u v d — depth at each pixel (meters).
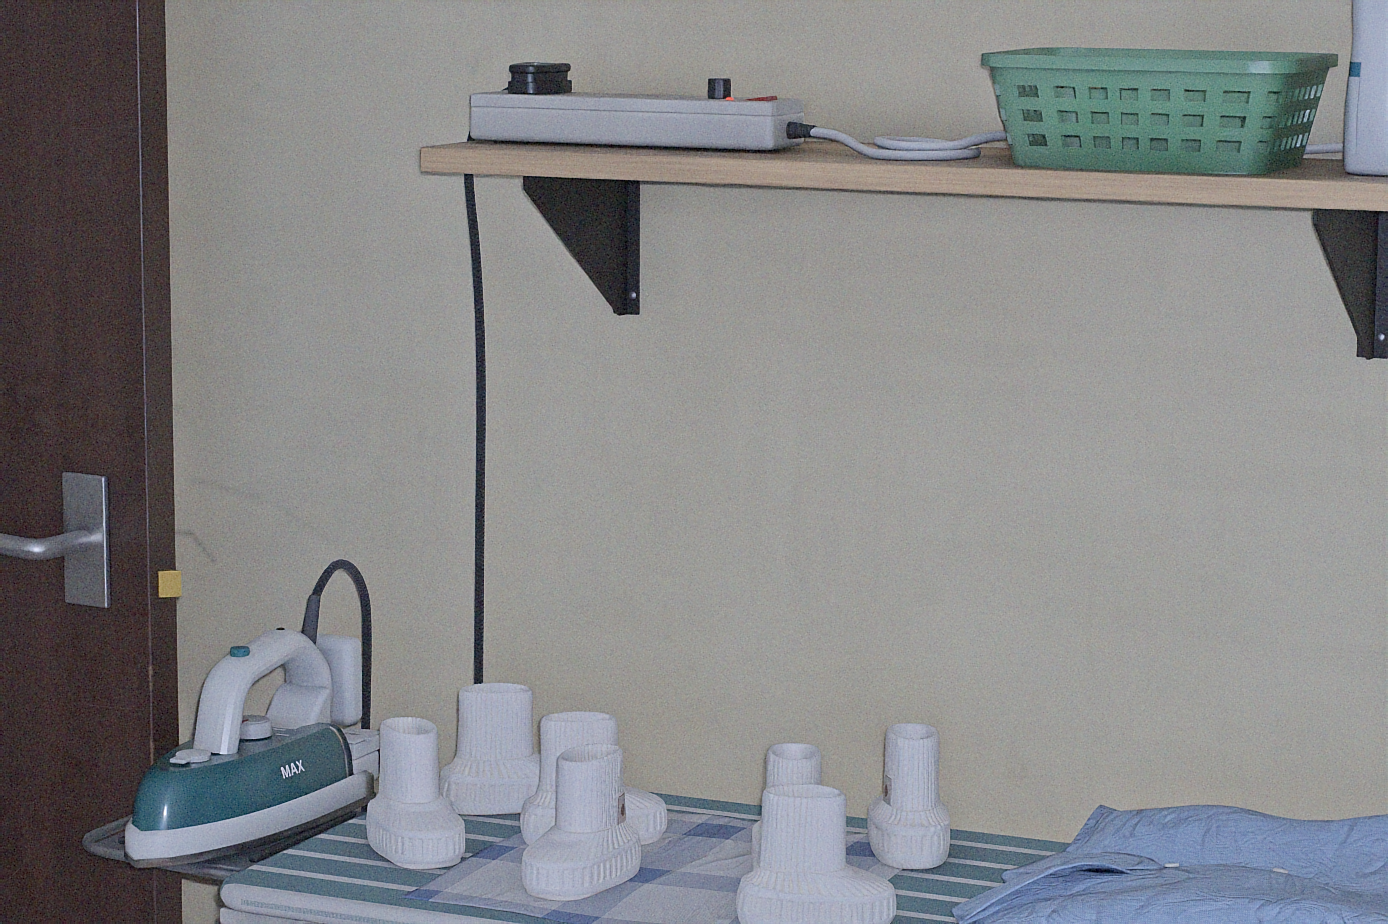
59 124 2.577
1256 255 2.461
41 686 2.661
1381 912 2.081
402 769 2.400
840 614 2.636
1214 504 2.500
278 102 2.780
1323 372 2.453
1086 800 2.573
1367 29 2.260
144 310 2.559
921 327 2.576
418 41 2.719
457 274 2.734
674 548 2.687
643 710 2.719
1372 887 2.233
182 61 2.813
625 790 2.446
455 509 2.764
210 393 2.846
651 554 2.697
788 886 2.230
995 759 2.599
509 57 2.688
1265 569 2.491
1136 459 2.520
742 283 2.632
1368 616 2.464
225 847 2.457
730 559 2.669
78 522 2.611
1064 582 2.557
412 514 2.782
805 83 2.587
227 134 2.804
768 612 2.661
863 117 2.572
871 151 2.403
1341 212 2.323
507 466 2.739
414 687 2.804
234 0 2.784
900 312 2.581
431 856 2.376
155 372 2.575
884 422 2.599
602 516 2.710
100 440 2.596
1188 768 2.536
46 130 2.584
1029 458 2.554
